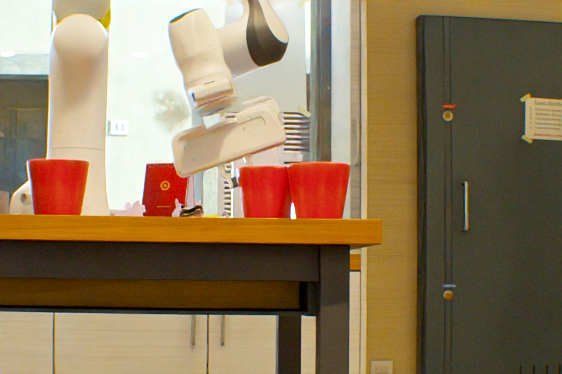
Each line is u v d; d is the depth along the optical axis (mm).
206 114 2206
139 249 2043
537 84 4467
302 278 2069
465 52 4445
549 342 4406
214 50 2182
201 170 2203
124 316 3837
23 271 2019
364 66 3974
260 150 2210
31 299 2116
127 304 2133
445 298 4372
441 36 4439
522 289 4408
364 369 3907
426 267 4376
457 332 4371
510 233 4417
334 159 4494
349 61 4196
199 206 2075
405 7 4539
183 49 2176
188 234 1999
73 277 2028
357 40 3992
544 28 4485
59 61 2258
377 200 4478
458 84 4433
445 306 4373
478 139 4428
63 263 2027
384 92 4508
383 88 4509
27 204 2300
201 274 2051
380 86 4508
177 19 2196
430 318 4364
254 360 3872
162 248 2047
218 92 2120
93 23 2250
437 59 4431
